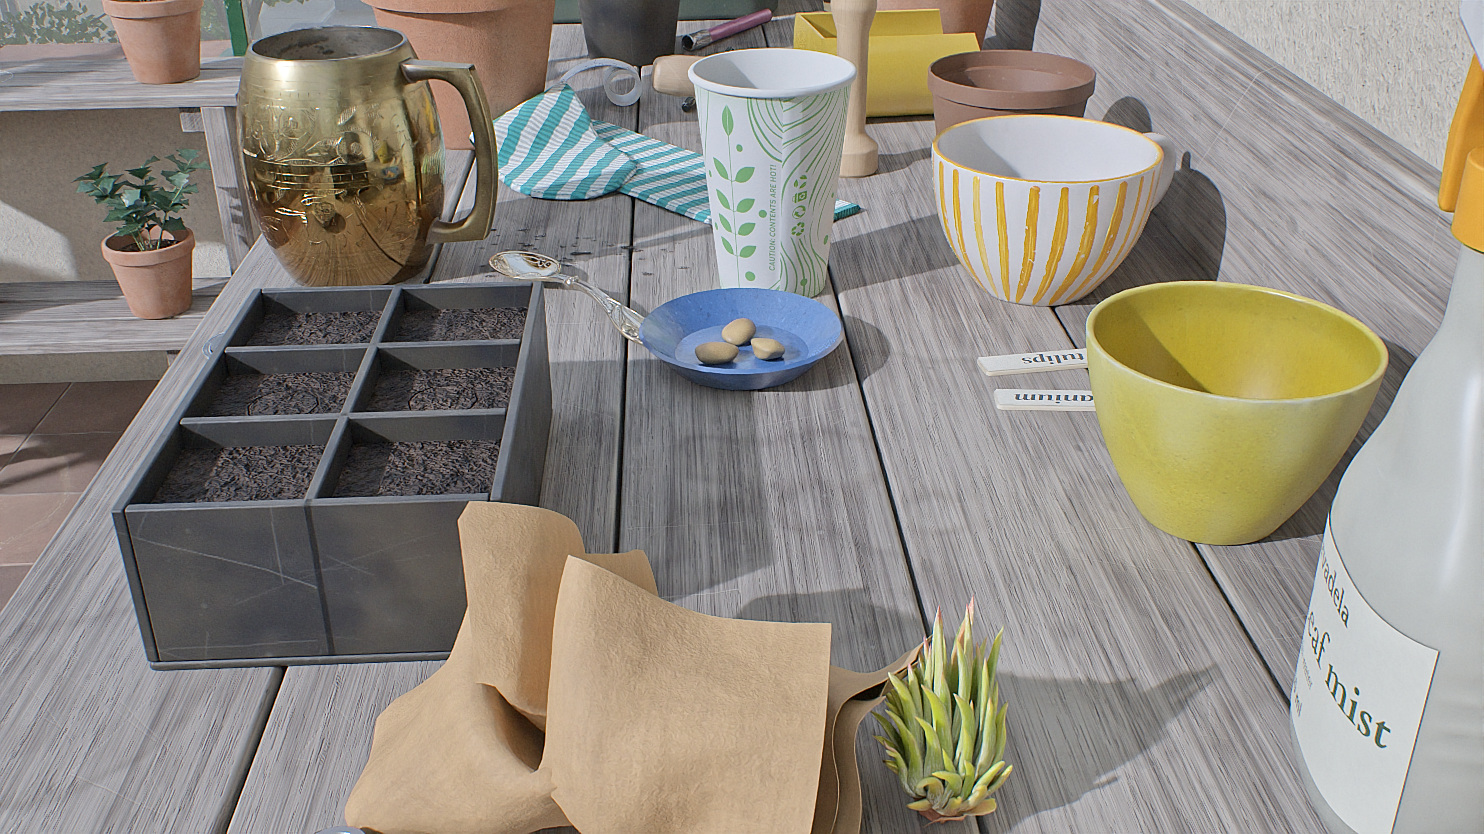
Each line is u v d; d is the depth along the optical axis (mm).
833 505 547
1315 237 616
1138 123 847
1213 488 492
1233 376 558
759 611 487
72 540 530
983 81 850
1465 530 339
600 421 609
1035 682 452
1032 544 522
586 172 879
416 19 892
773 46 1187
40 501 2236
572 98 943
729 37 1216
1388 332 555
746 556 517
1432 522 345
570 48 1187
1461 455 340
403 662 464
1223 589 501
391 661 463
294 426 485
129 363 2596
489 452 483
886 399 625
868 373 647
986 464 574
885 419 608
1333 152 597
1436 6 595
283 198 701
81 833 398
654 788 349
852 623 481
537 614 389
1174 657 463
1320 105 625
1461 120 363
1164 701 444
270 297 583
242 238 2228
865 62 866
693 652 366
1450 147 369
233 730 435
